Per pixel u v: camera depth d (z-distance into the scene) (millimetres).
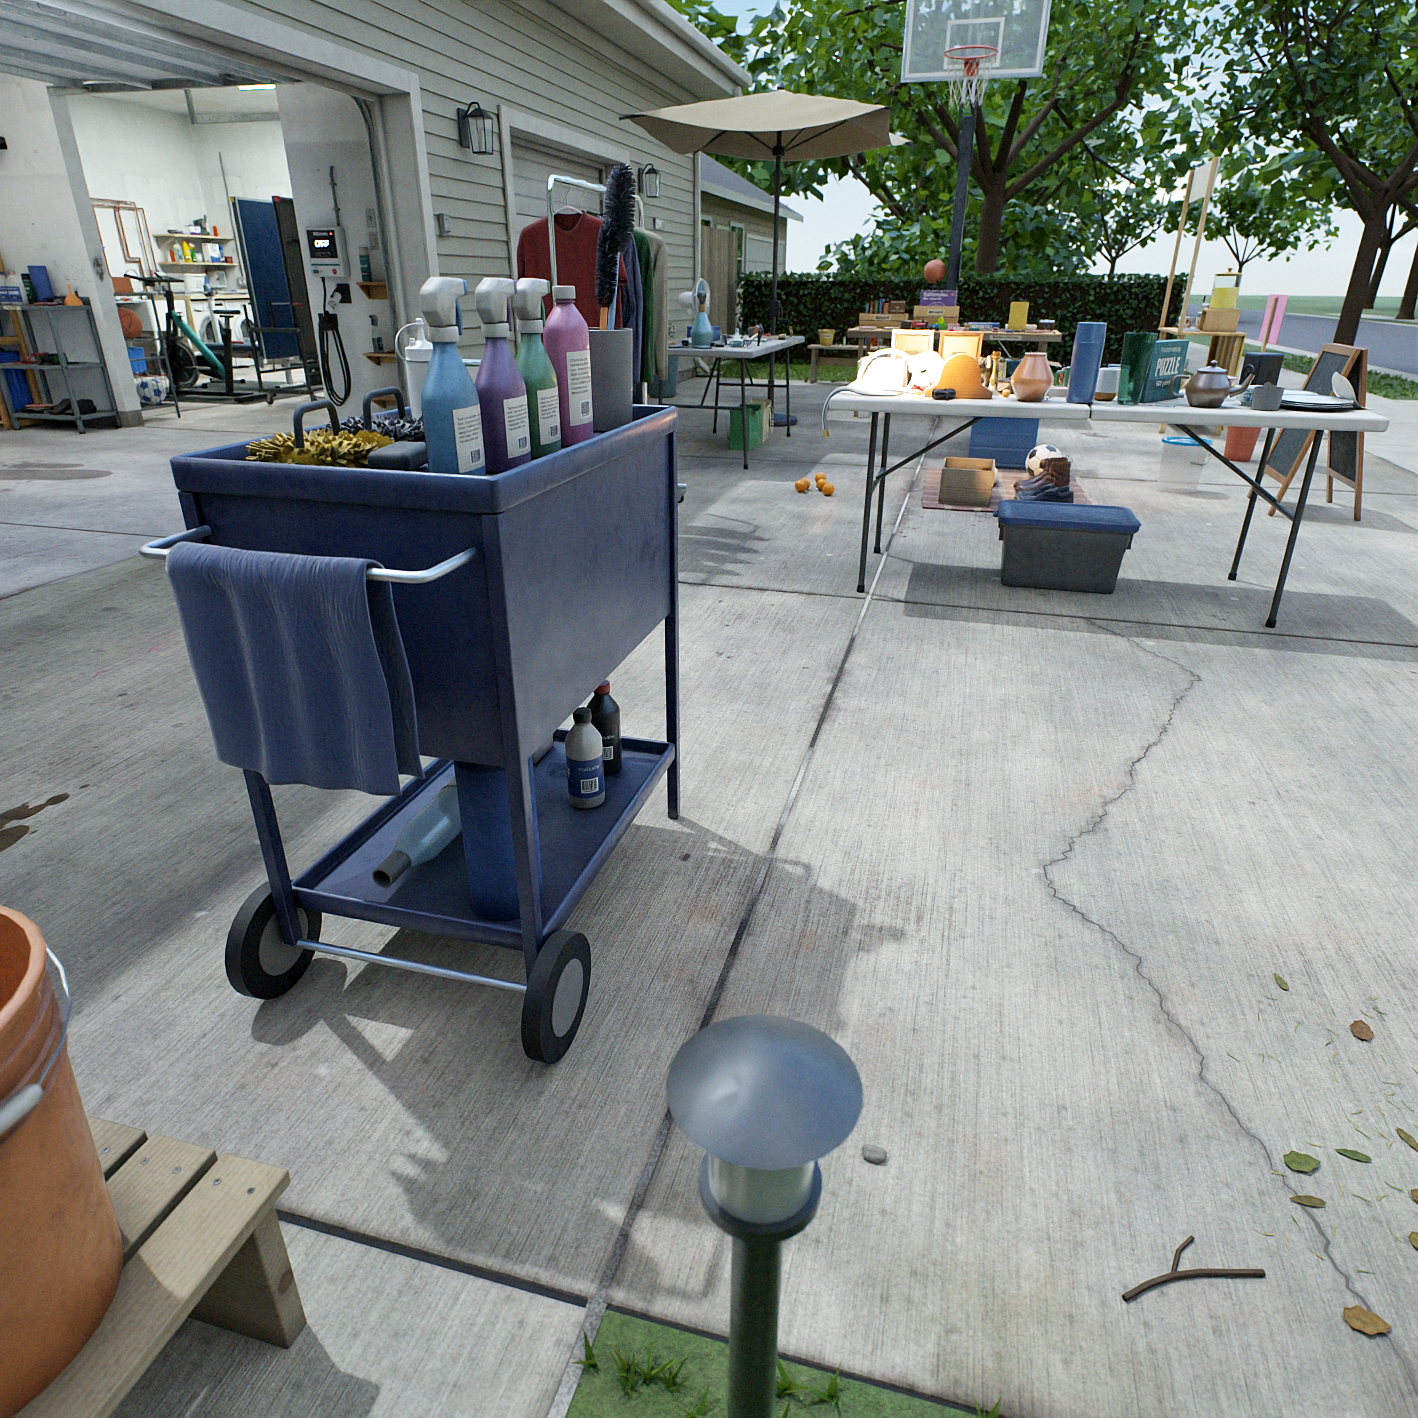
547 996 1374
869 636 3235
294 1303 1065
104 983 1620
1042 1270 1160
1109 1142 1334
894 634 3255
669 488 1809
